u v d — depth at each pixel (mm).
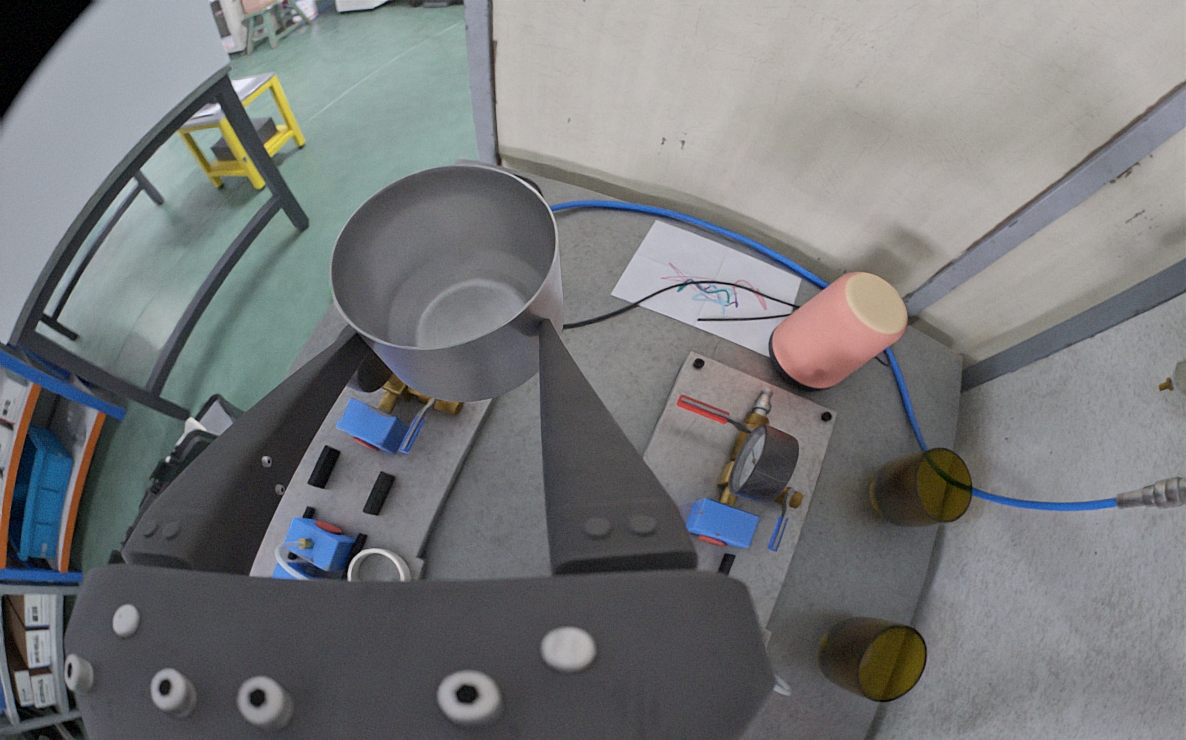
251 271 1110
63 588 575
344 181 1251
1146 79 116
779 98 335
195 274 1051
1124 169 212
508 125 454
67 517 627
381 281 166
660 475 400
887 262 503
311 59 1381
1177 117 121
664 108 387
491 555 371
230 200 1134
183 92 361
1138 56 101
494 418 398
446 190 142
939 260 461
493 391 189
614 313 440
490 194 147
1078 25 116
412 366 143
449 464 367
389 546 340
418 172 126
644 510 76
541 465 397
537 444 401
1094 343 344
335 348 122
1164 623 181
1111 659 213
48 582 517
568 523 71
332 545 298
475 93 396
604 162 491
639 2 257
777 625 404
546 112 424
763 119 367
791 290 492
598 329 437
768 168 431
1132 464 267
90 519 758
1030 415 420
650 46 309
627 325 443
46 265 245
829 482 447
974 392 535
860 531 442
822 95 315
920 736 358
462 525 372
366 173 1275
